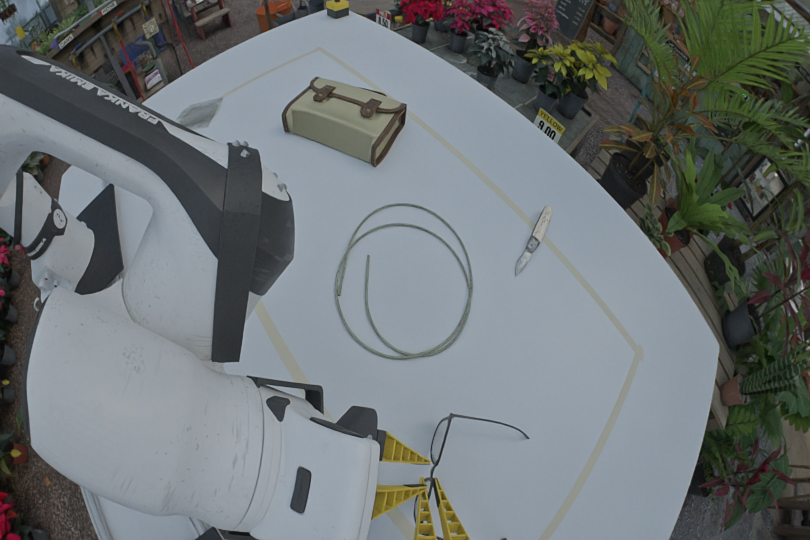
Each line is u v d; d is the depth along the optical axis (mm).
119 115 95
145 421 84
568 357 414
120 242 469
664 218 758
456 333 429
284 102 667
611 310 454
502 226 522
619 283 481
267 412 140
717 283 774
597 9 3606
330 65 755
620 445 344
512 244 506
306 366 397
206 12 3084
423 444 357
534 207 550
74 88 74
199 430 104
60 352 64
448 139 622
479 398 387
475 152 609
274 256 159
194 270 135
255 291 166
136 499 74
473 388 393
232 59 792
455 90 721
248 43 846
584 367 406
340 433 129
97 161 92
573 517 300
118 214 501
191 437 99
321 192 536
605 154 1095
